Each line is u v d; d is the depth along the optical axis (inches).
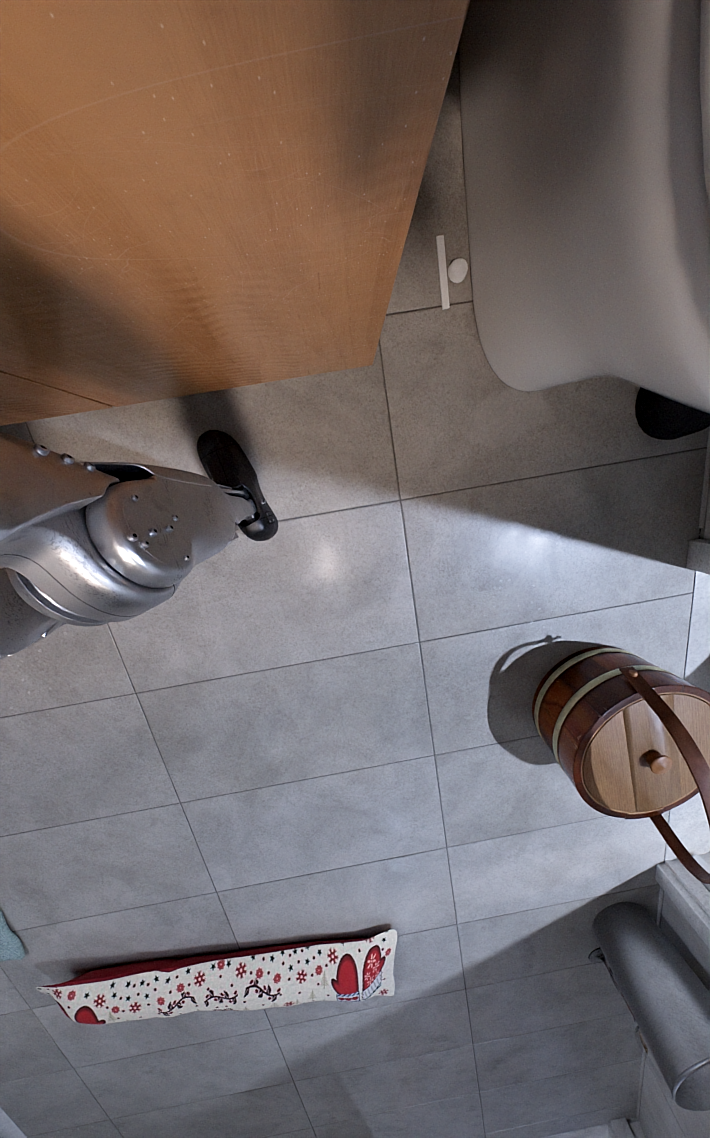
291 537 23.46
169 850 30.05
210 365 13.79
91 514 7.74
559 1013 40.61
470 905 34.55
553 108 10.22
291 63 4.39
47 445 20.96
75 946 32.38
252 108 4.83
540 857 33.39
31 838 28.71
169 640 24.85
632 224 7.80
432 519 23.78
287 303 10.12
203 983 31.34
